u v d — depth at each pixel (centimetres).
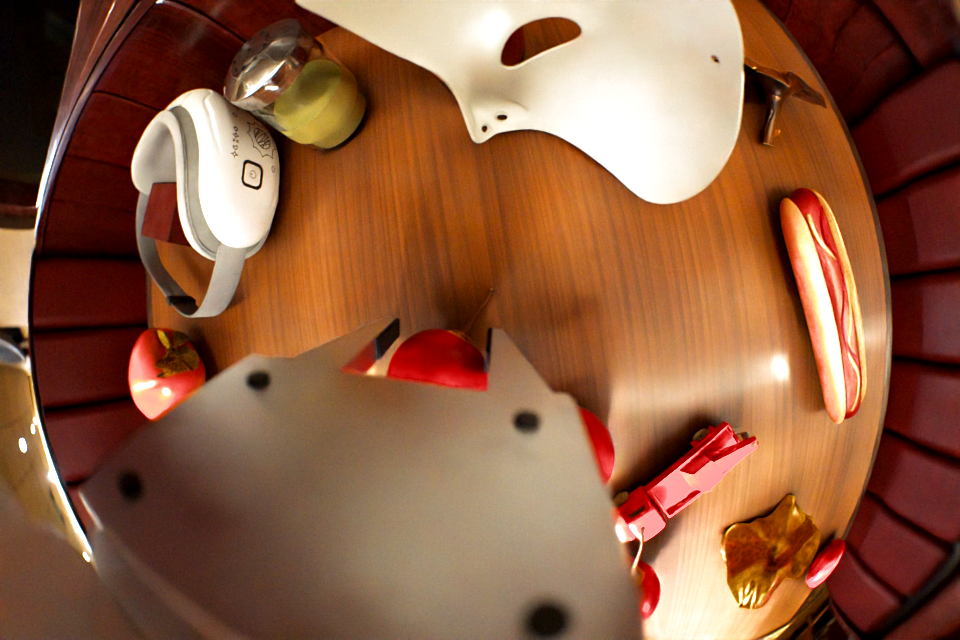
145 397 18.1
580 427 7.3
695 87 10.1
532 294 18.6
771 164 15.0
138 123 20.5
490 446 6.4
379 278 20.7
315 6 8.2
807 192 12.2
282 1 16.4
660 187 15.6
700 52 8.1
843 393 11.5
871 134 18.6
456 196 19.5
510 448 6.4
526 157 18.6
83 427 32.0
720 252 16.2
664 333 17.1
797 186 14.6
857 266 13.3
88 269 39.1
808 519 12.7
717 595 15.6
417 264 20.1
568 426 7.3
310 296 21.9
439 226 19.8
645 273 17.2
